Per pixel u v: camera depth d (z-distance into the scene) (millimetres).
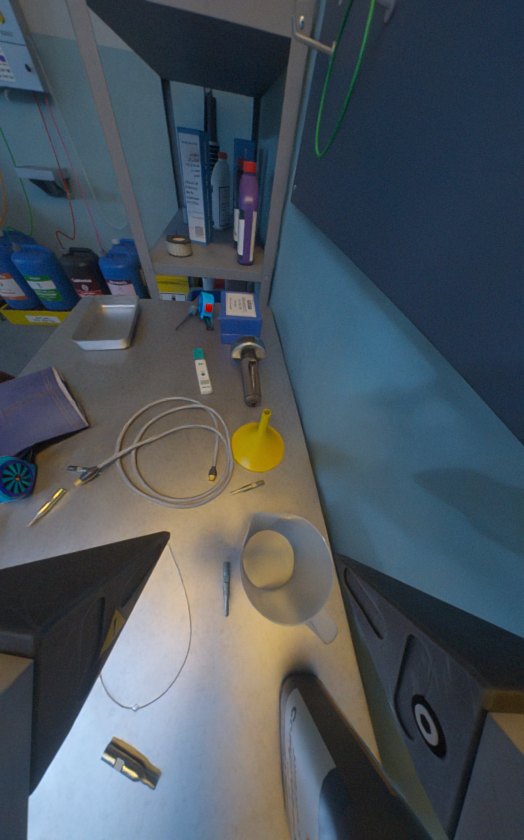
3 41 1007
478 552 127
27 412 341
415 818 96
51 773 165
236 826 162
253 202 547
